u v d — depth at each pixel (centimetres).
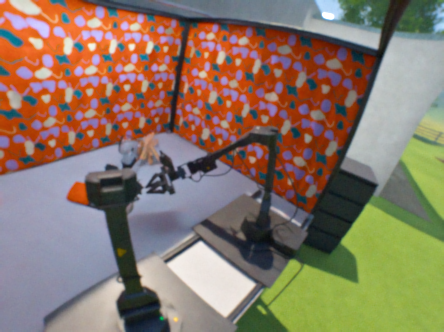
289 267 178.0
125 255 33.9
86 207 77.5
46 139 87.7
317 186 102.2
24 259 50.1
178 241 76.5
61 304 43.3
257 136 64.9
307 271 175.6
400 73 258.5
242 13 175.0
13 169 79.5
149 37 111.1
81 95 96.1
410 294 160.7
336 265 184.8
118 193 32.0
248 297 59.2
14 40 63.0
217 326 47.8
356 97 79.1
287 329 122.4
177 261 68.4
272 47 97.9
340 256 196.7
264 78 106.2
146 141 130.3
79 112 99.4
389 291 159.8
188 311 50.5
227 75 119.7
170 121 157.0
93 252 60.7
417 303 154.2
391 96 277.0
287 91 100.0
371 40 269.0
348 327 126.9
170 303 50.7
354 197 164.8
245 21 97.3
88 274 52.9
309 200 107.2
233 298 59.6
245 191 114.9
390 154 302.2
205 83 131.5
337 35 299.4
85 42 83.2
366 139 324.3
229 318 51.5
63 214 69.6
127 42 102.5
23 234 56.3
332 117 88.9
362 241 222.0
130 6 87.1
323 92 88.2
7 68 65.0
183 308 51.0
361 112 76.7
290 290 155.1
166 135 156.2
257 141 65.6
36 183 78.2
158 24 110.3
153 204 90.9
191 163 82.0
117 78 109.7
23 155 81.2
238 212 94.8
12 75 66.6
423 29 1458.9
